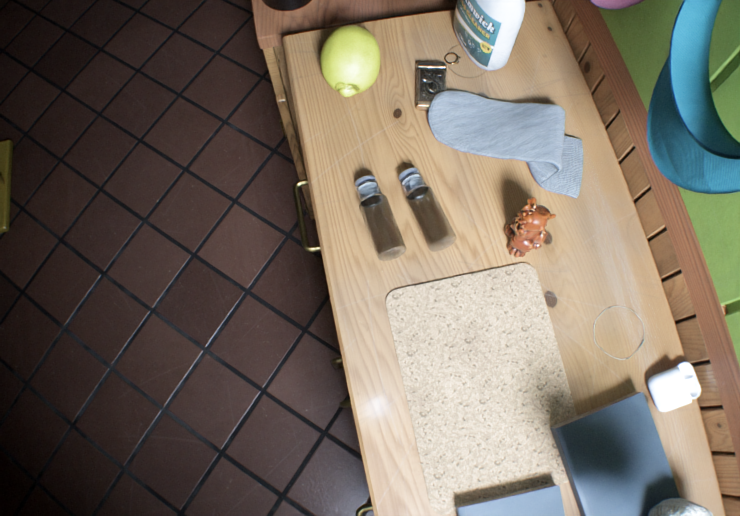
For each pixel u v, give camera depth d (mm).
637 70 579
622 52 600
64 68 1742
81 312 1498
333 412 1436
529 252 626
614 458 537
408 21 718
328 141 662
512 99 684
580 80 696
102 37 1780
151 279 1531
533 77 695
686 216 551
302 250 1563
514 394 576
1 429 1393
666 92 457
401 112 675
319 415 1433
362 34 629
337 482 1384
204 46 1768
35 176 1621
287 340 1489
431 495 545
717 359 537
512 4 581
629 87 605
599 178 655
